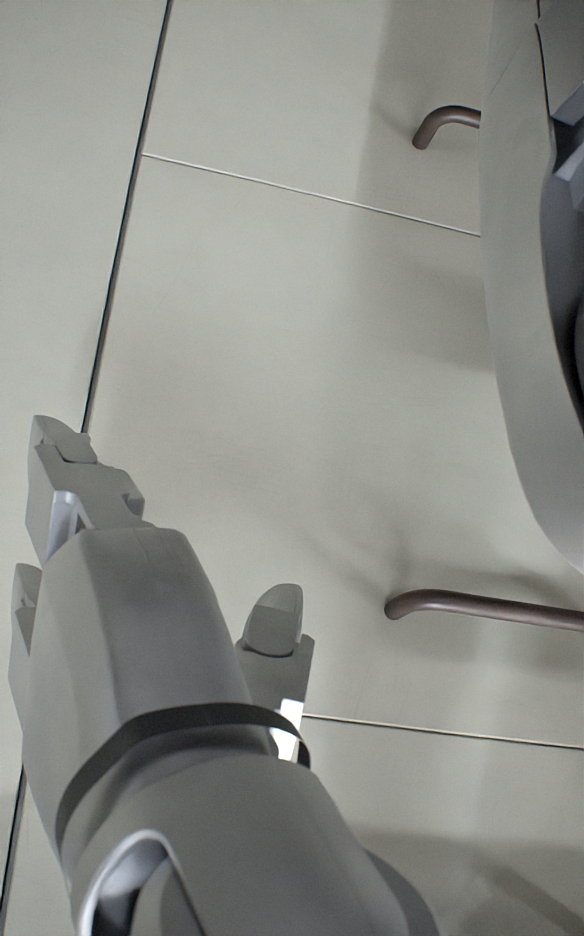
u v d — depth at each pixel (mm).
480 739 464
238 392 490
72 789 194
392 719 456
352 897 161
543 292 230
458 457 511
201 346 493
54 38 531
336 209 542
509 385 239
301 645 271
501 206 262
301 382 501
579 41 245
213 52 556
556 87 249
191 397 483
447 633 477
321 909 156
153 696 202
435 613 479
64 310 480
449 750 459
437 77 594
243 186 531
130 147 520
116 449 464
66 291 484
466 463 511
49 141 509
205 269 508
